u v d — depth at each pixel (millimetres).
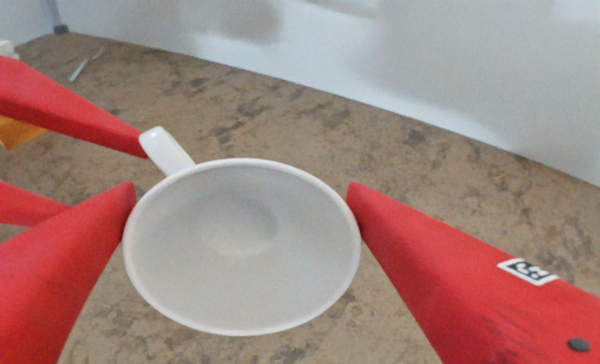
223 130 524
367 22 491
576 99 432
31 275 70
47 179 427
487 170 510
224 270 194
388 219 117
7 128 437
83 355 278
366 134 545
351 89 602
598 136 453
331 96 617
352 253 139
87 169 446
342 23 510
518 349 56
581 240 426
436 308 82
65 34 793
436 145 541
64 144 479
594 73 391
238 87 617
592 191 501
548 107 463
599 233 437
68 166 447
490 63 457
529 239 421
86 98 568
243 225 213
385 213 122
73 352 278
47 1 711
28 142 477
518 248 410
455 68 488
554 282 76
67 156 461
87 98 568
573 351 52
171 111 551
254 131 528
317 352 307
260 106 577
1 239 354
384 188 464
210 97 587
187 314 134
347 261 143
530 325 61
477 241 100
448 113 553
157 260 153
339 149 513
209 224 210
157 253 156
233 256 210
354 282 363
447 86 517
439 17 438
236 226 212
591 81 401
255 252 213
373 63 544
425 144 540
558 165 524
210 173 147
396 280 106
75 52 707
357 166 490
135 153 180
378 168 491
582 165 501
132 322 310
